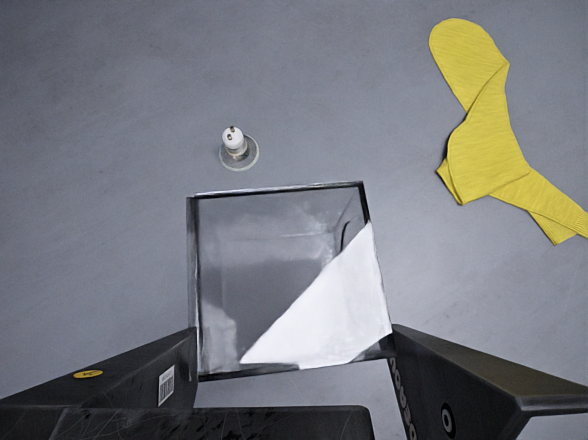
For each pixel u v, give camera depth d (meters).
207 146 0.446
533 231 0.400
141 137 0.453
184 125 0.455
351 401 0.360
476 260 0.394
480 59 0.462
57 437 0.055
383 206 0.415
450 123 0.441
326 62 0.473
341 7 0.497
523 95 0.448
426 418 0.109
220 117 0.456
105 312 0.394
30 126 0.464
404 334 0.131
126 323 0.390
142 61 0.485
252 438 0.055
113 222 0.423
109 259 0.411
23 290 0.405
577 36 0.470
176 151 0.445
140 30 0.500
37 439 0.059
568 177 0.416
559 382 0.073
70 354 0.383
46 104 0.473
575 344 0.366
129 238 0.417
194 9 0.507
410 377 0.123
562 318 0.374
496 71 0.456
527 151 0.427
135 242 0.415
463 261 0.394
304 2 0.502
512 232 0.401
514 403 0.065
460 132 0.423
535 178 0.407
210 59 0.481
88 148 0.452
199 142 0.448
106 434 0.056
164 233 0.417
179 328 0.387
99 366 0.092
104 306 0.396
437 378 0.100
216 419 0.058
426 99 0.452
